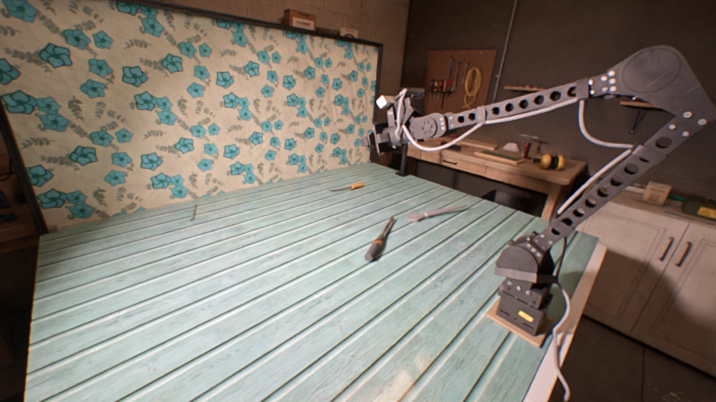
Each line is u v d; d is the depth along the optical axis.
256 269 0.781
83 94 0.850
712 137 1.643
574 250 0.980
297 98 1.352
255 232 0.960
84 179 0.909
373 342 0.588
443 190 1.450
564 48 2.031
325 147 1.561
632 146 0.482
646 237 1.551
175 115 1.030
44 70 0.782
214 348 0.552
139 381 0.485
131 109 0.939
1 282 1.363
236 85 1.145
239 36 1.098
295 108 1.361
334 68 1.447
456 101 2.640
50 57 0.783
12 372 1.155
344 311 0.661
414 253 0.902
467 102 2.571
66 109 0.834
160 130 1.012
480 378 0.529
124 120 0.935
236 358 0.536
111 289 0.677
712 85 1.603
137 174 1.004
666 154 0.434
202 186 1.171
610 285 1.709
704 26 1.579
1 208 0.960
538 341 0.604
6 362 1.169
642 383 1.454
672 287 1.518
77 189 0.904
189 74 1.022
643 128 1.836
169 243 0.868
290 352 0.555
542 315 0.595
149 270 0.749
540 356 0.581
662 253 1.518
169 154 1.054
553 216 0.580
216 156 1.174
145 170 1.017
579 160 2.107
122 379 0.486
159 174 1.051
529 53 2.185
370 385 0.505
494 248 0.960
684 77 0.389
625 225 1.603
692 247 1.435
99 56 0.849
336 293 0.714
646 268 1.577
